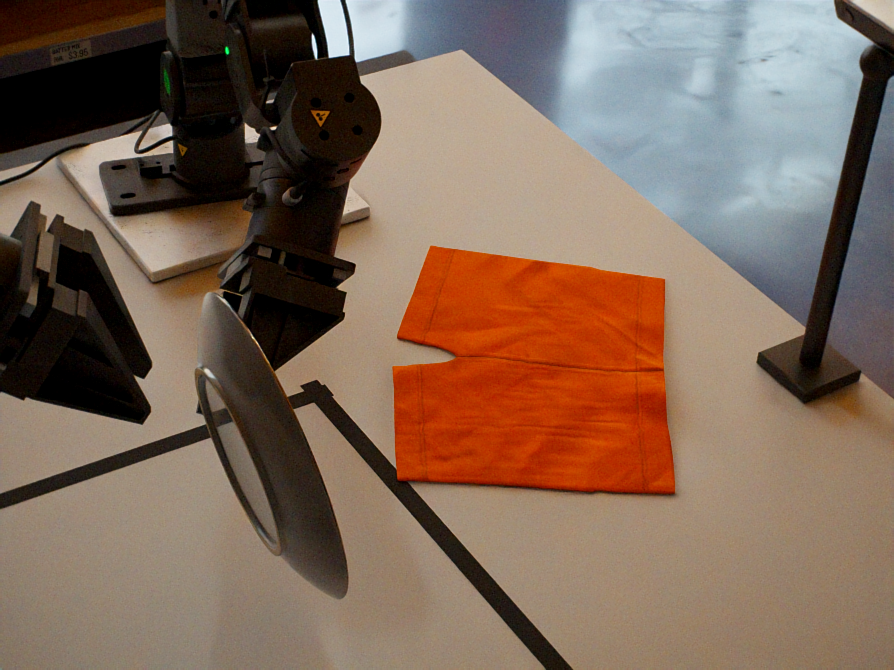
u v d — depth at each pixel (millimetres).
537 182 1584
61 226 1002
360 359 1367
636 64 3517
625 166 3207
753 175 3205
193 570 1177
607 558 1206
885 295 2925
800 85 3483
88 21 2511
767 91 3457
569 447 1293
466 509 1238
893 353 2799
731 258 2988
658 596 1180
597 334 1404
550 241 1510
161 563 1181
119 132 1621
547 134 1652
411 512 1232
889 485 1281
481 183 1578
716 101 3415
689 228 3055
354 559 1193
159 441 1278
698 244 1518
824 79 3507
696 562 1207
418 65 1745
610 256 1496
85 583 1163
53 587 1158
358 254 1480
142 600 1153
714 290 1464
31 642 1119
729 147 3279
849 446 1313
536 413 1322
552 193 1571
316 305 1128
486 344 1384
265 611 1151
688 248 1512
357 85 1116
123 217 1486
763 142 3300
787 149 3284
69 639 1123
